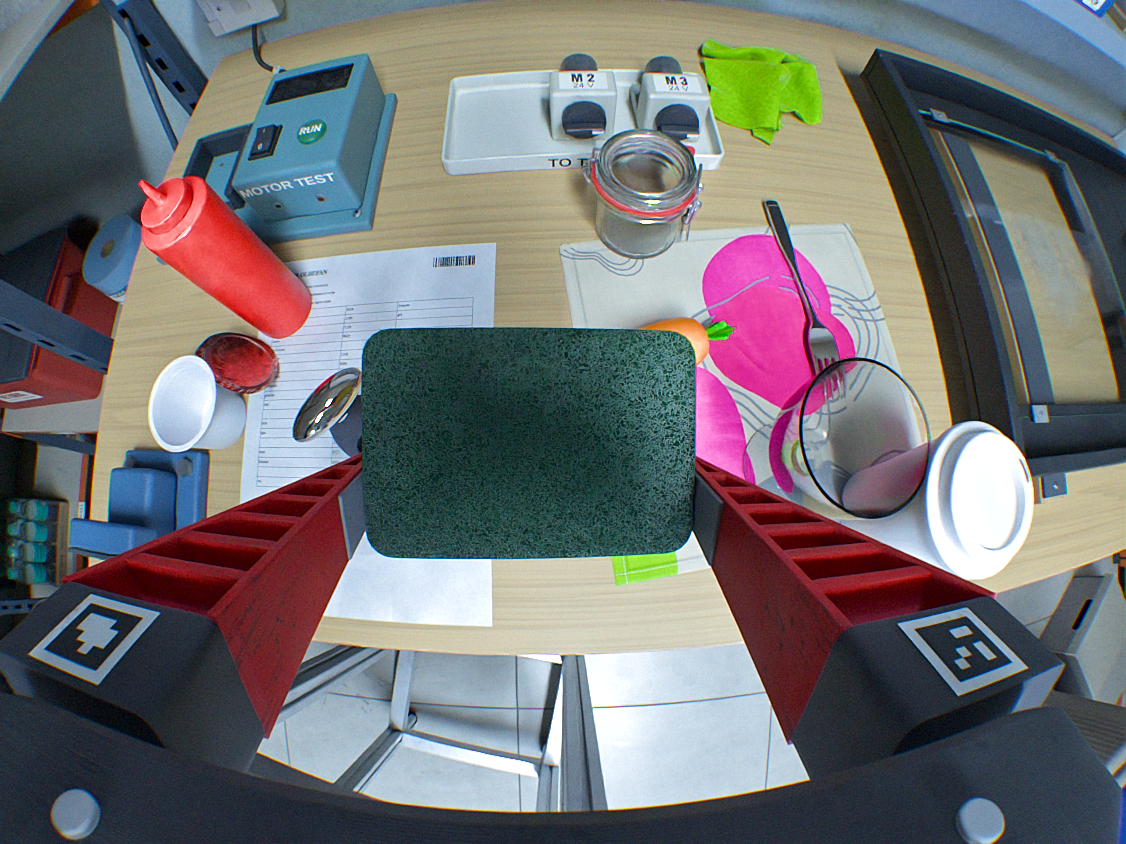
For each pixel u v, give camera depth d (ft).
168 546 0.278
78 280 2.365
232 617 0.223
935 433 1.161
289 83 1.182
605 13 1.550
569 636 1.085
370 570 1.125
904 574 0.267
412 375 0.440
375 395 0.437
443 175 1.371
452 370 0.443
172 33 1.434
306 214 1.287
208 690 0.189
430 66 1.496
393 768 3.569
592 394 0.454
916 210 1.326
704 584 1.103
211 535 0.294
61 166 1.963
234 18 1.404
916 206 1.330
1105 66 1.133
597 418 0.454
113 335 2.764
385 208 1.351
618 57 1.481
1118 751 1.245
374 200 1.326
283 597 0.285
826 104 1.431
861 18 1.517
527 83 1.426
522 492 0.451
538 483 0.452
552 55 1.489
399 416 0.440
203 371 1.107
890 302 1.251
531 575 1.119
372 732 3.648
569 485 0.454
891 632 0.211
